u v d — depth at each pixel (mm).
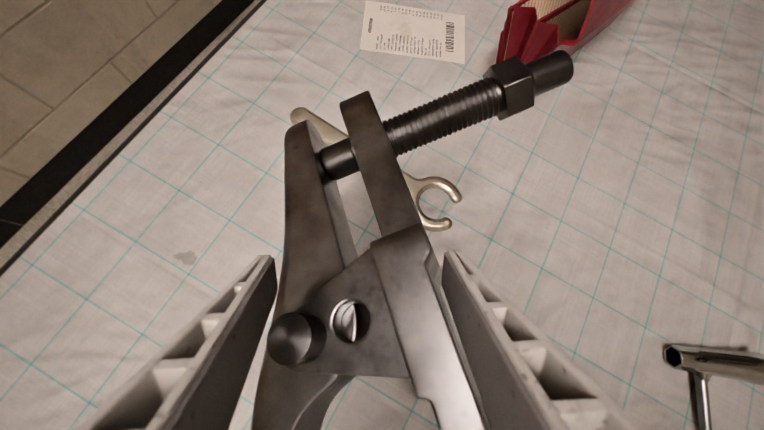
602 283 287
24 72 808
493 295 79
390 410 241
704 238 311
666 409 262
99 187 265
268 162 287
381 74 326
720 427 263
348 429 235
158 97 1172
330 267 114
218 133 290
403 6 354
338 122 306
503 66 131
